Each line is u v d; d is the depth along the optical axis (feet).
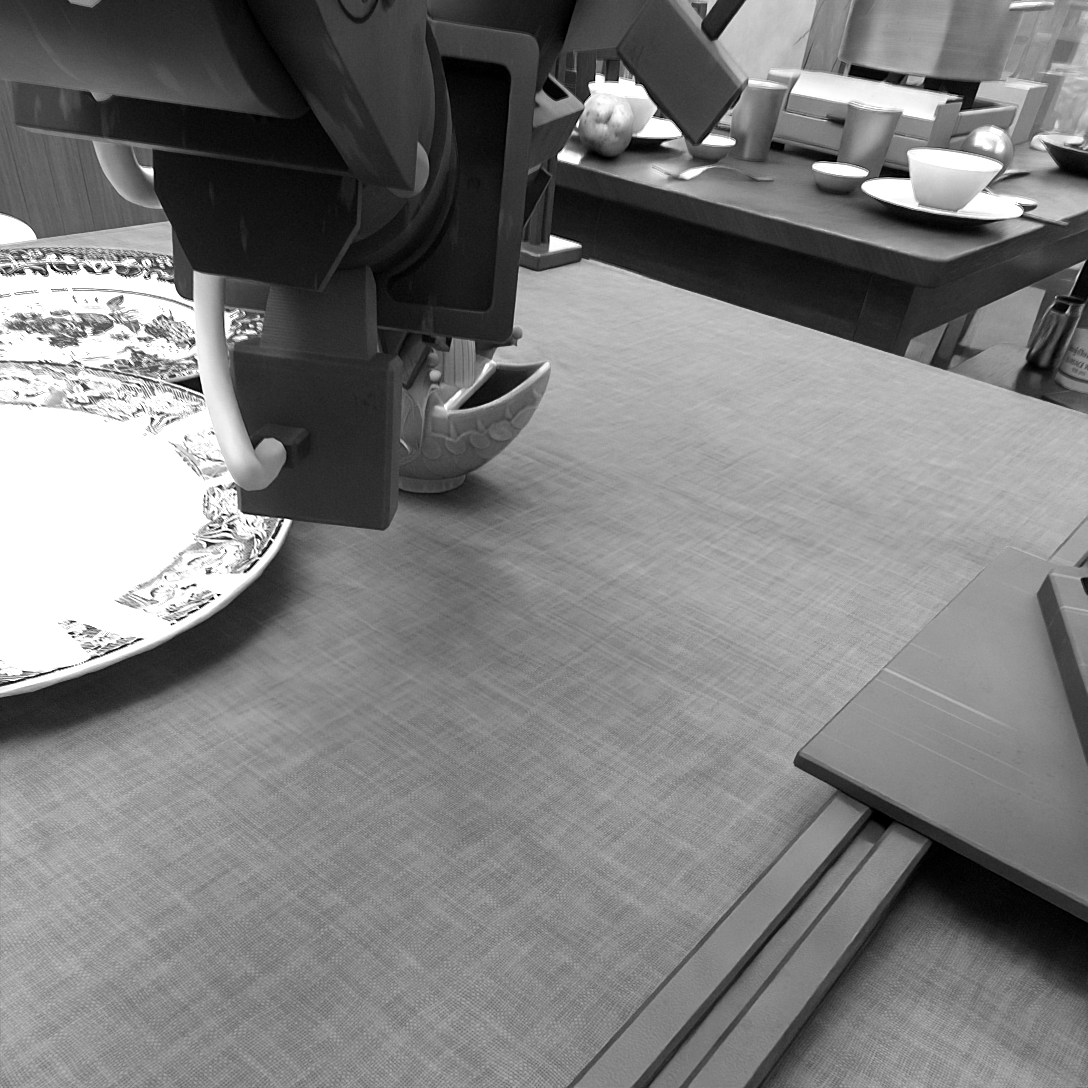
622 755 1.030
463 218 0.881
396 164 0.472
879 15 4.320
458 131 0.850
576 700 1.096
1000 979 0.847
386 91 0.438
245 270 0.574
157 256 1.974
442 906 0.852
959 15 4.187
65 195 9.192
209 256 0.570
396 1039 0.749
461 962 0.809
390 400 0.766
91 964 0.775
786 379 1.974
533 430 1.662
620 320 2.171
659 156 4.262
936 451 1.753
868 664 1.205
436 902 0.855
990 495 1.628
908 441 1.778
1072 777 0.877
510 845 0.916
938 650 1.019
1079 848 0.806
